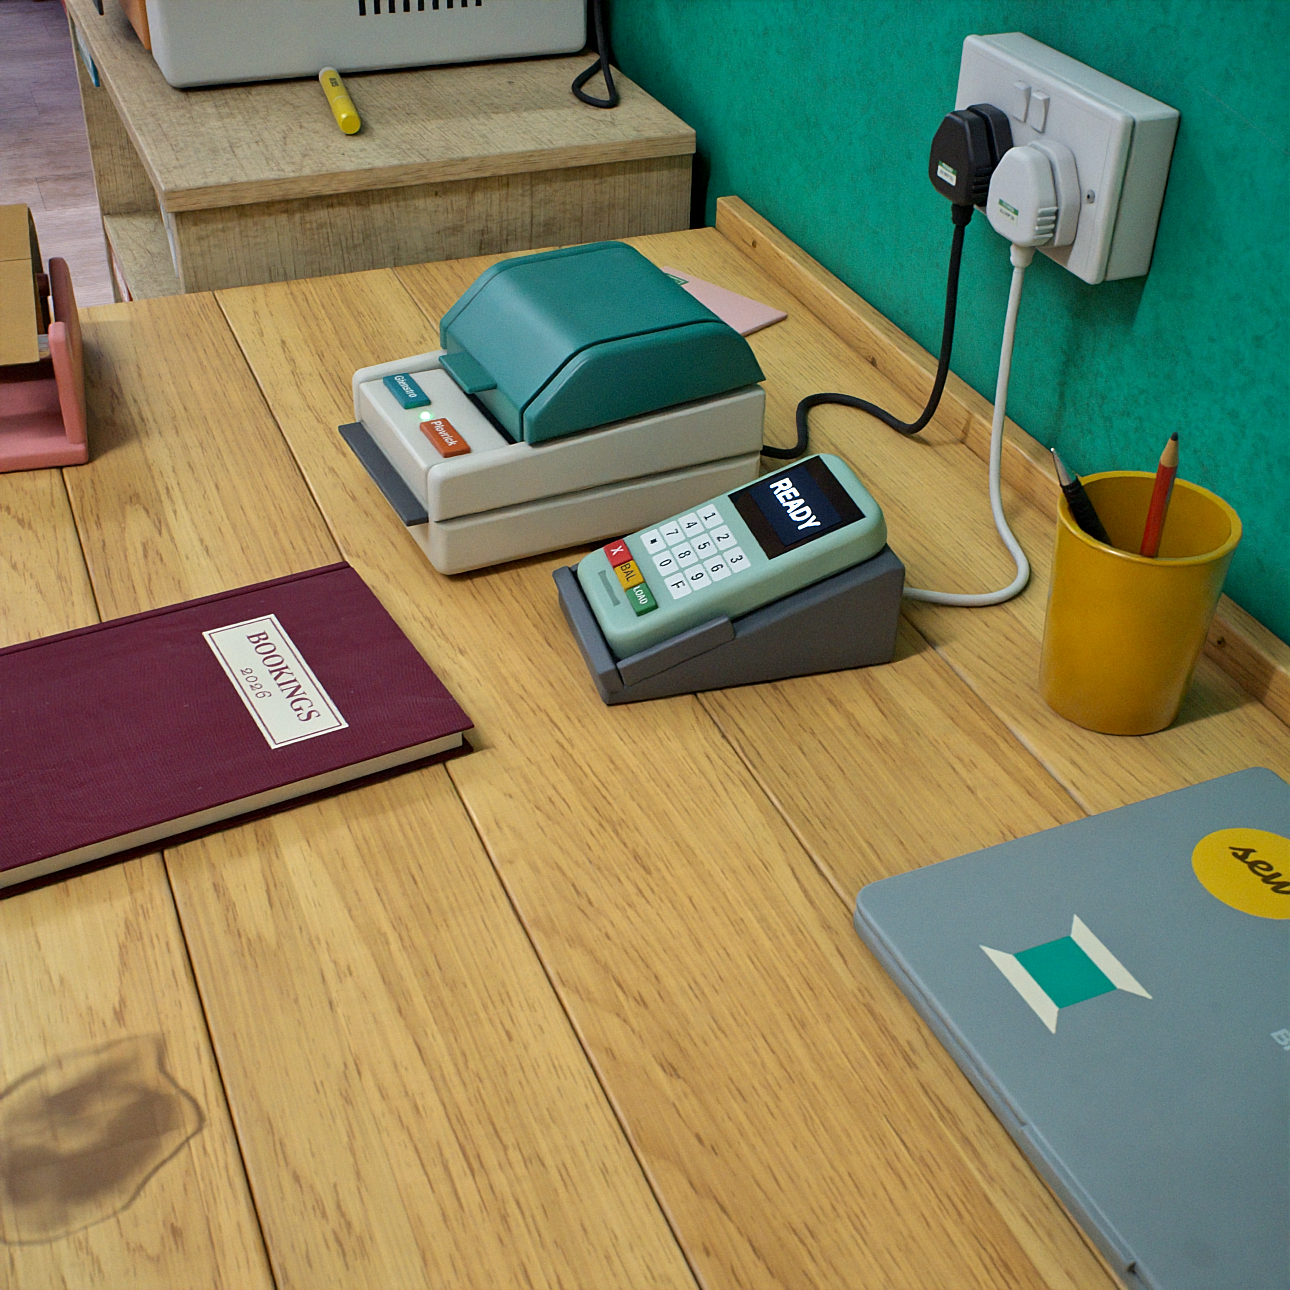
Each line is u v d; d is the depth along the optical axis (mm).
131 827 704
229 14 1326
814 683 827
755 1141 602
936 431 1044
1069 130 849
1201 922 673
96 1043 631
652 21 1392
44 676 787
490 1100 614
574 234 1322
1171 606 752
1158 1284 539
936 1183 590
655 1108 613
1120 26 853
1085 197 848
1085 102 834
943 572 912
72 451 975
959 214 925
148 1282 550
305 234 1240
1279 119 765
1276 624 833
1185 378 860
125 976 659
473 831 733
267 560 905
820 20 1134
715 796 756
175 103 1330
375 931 682
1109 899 682
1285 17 750
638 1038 640
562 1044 636
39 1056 625
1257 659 823
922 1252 567
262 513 944
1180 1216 560
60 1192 577
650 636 801
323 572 866
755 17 1220
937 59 1013
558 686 820
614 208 1323
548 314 895
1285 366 792
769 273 1240
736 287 1216
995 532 948
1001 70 893
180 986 655
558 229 1315
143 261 1693
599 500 903
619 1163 593
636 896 702
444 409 913
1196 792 739
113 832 701
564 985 661
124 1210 572
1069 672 792
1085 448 951
